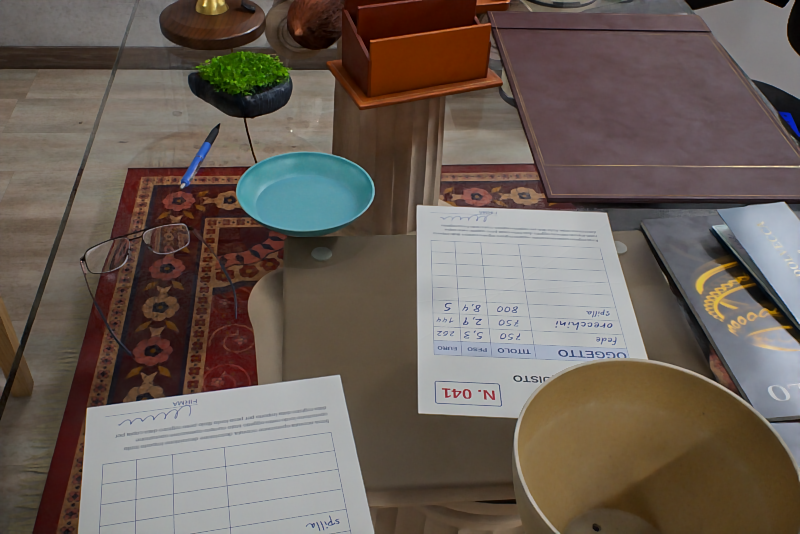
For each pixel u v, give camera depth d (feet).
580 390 2.041
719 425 1.999
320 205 3.063
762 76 7.736
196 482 2.165
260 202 3.059
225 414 2.332
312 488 2.167
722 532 1.977
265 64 3.549
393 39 3.527
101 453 2.219
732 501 1.977
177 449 2.239
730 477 1.990
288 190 3.123
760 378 2.504
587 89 3.819
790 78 7.776
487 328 2.642
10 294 6.277
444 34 3.610
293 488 2.165
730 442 1.986
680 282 2.819
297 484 2.174
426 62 3.660
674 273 2.853
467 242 2.963
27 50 8.719
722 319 2.691
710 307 2.731
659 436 2.095
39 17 8.552
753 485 1.930
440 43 3.630
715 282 2.827
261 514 2.103
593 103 3.724
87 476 2.164
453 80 3.776
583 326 2.669
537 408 1.964
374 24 3.618
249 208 2.991
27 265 6.529
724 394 1.961
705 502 2.037
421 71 3.678
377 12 3.589
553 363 2.540
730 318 2.696
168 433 2.276
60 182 7.368
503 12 4.390
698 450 2.050
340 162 3.186
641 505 2.127
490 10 4.408
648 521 2.117
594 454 2.125
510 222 3.056
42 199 7.172
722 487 2.006
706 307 2.730
